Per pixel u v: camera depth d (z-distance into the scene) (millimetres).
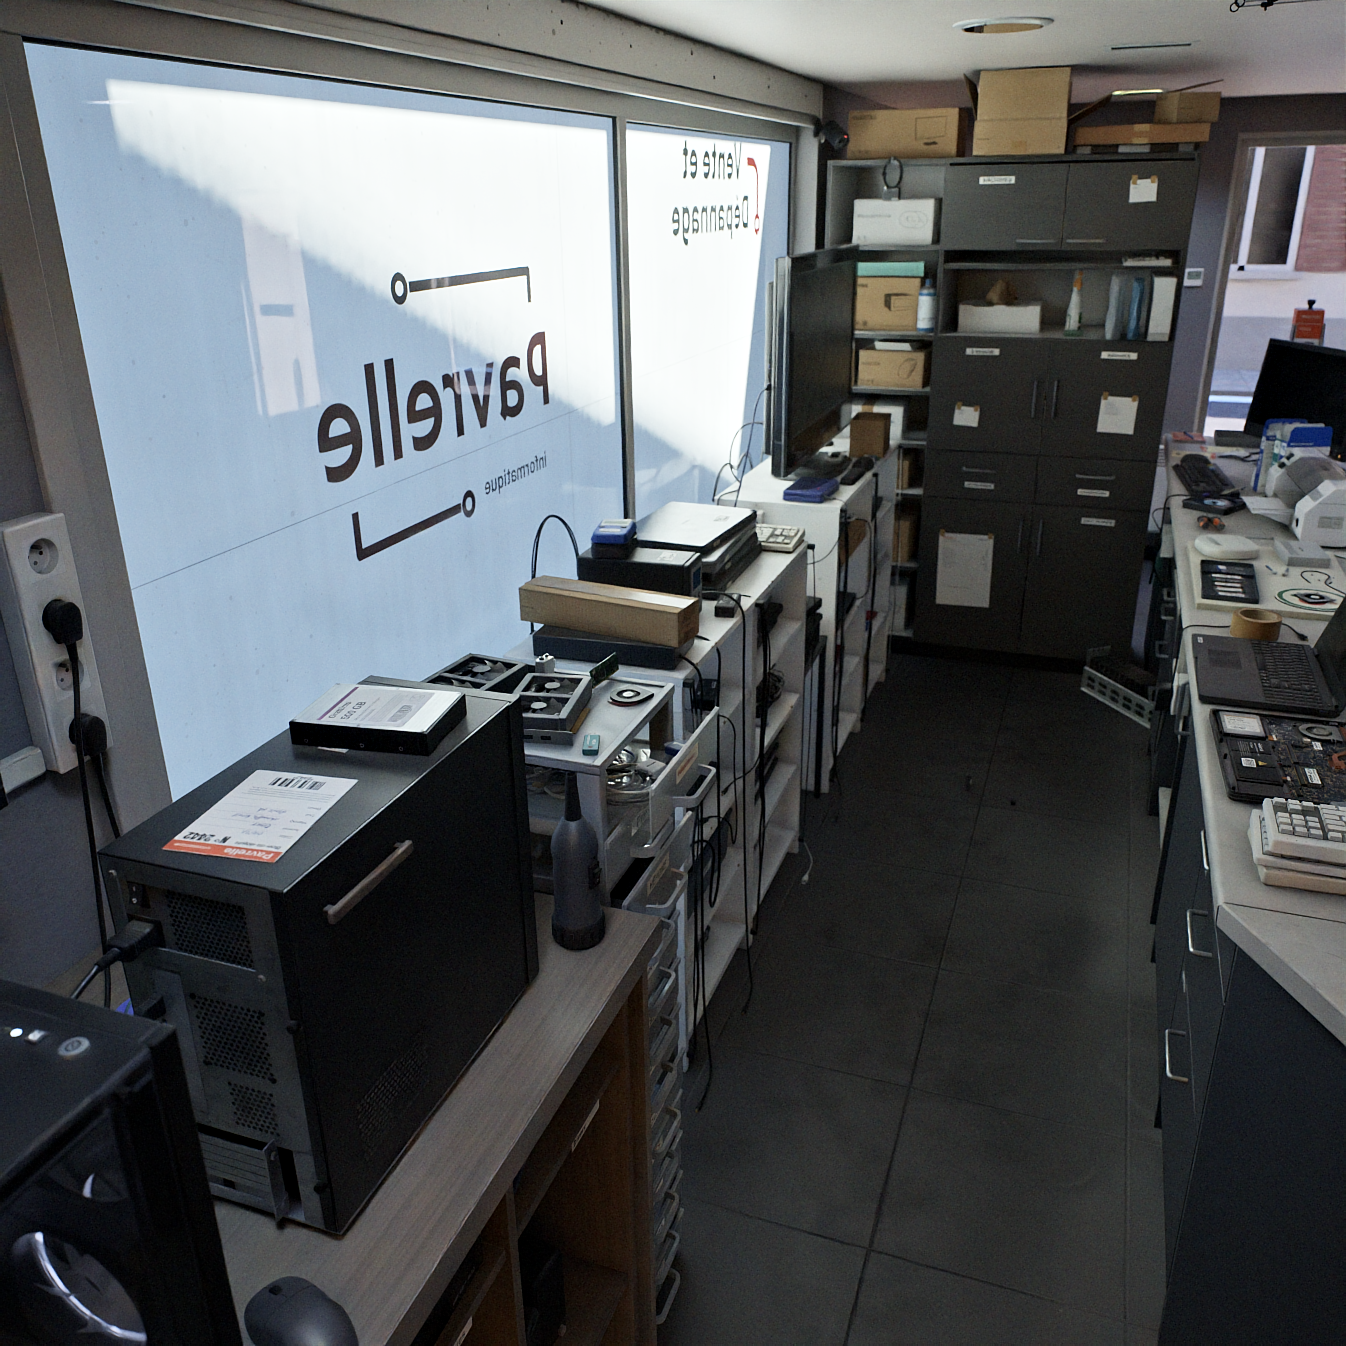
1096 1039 2706
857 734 4240
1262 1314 1699
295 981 953
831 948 3045
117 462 1478
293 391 1780
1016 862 3421
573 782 1408
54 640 1326
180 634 1617
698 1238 2207
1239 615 2583
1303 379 4006
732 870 2845
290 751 1155
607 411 2910
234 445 1673
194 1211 772
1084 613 4583
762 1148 2412
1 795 1134
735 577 2815
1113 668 4402
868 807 3738
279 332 1735
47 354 1305
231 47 1554
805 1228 2224
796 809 3426
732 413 4052
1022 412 4394
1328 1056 1518
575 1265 1757
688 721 2545
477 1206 1106
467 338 2240
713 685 2711
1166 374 4178
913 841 3539
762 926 3140
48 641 1318
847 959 3000
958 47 3288
